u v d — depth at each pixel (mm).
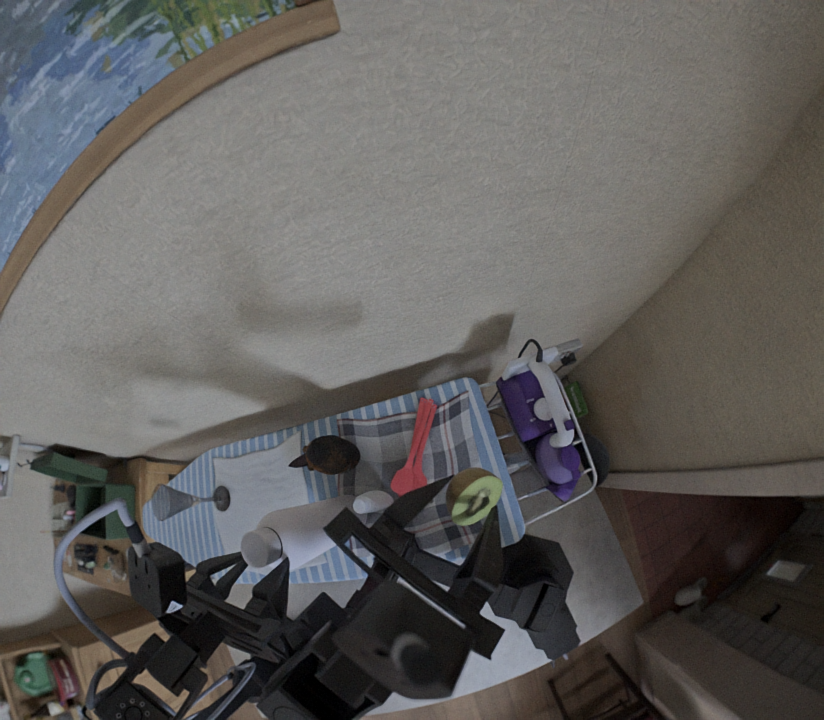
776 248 217
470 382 554
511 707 744
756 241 254
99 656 420
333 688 82
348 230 250
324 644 101
